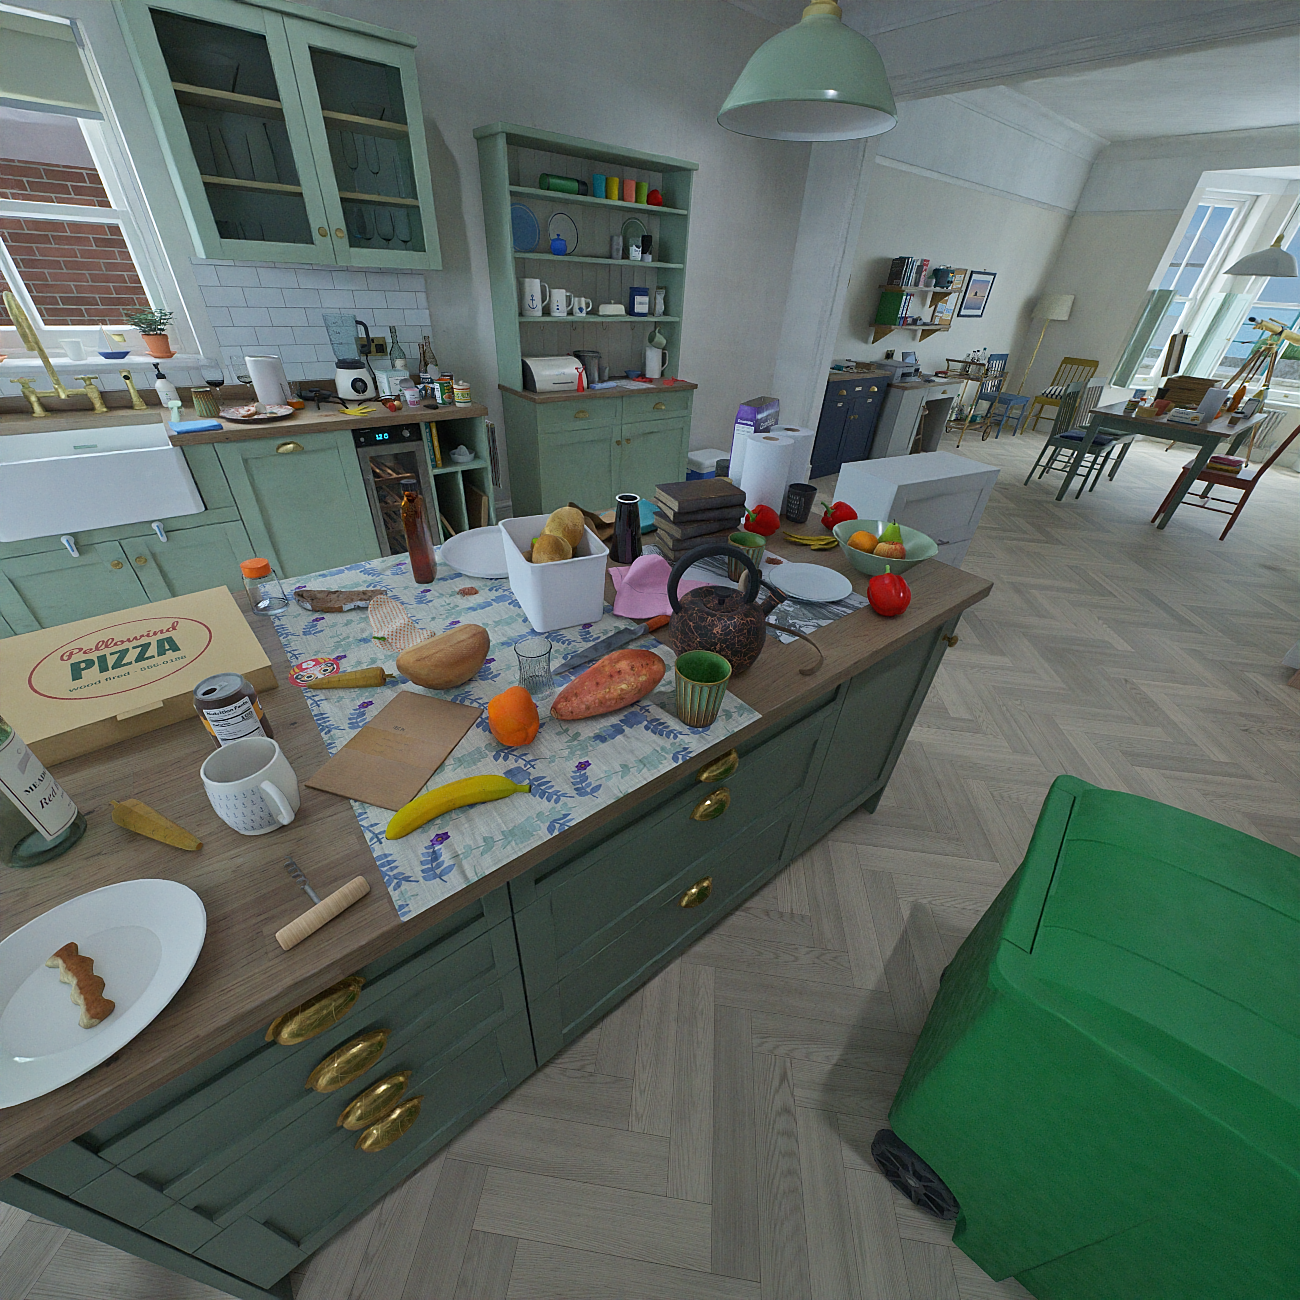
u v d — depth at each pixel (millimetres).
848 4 3297
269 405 2395
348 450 2419
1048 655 2776
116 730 768
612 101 2942
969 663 2680
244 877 622
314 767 759
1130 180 6012
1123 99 4661
